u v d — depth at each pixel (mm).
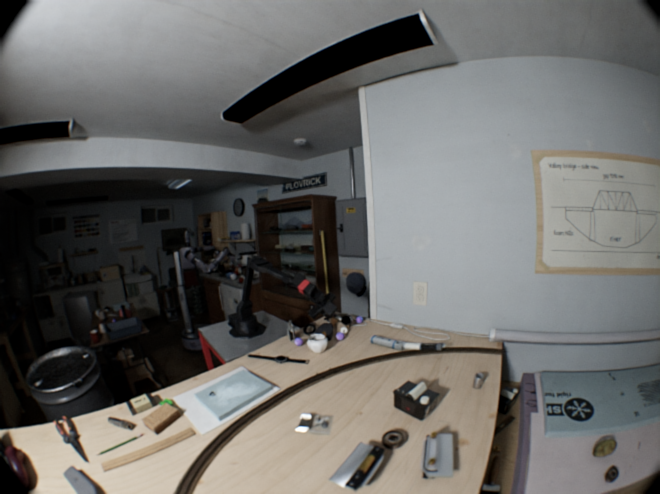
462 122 878
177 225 4489
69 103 530
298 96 1209
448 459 342
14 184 540
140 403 468
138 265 3767
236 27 578
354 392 669
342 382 725
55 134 608
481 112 820
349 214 2335
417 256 1083
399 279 1148
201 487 279
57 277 2138
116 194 2805
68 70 341
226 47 680
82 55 330
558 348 707
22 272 1439
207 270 2470
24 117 324
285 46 749
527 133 721
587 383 505
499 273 871
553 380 625
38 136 502
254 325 1245
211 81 899
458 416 495
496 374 631
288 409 592
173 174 1746
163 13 381
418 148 1015
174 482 266
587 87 483
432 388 640
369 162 1160
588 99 499
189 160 1658
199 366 2363
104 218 3143
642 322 414
